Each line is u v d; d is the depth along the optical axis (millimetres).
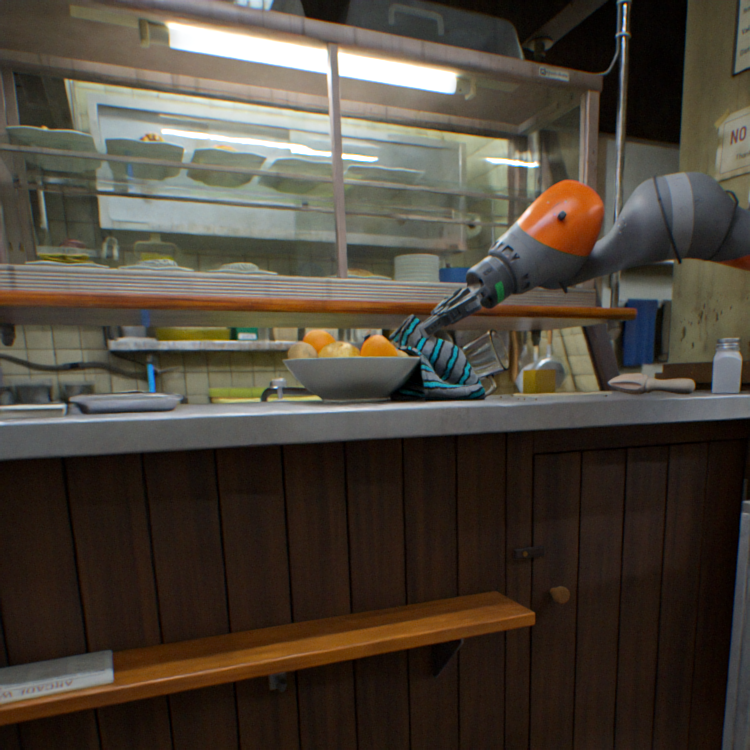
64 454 735
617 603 1269
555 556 1190
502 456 1110
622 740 1340
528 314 1389
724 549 1359
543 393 1252
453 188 1355
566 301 1449
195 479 922
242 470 946
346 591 1042
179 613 947
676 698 1380
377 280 1276
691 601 1346
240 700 1007
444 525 1090
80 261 1156
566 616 1225
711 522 1330
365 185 1266
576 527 1197
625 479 1225
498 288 1123
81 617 898
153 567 937
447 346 1128
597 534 1220
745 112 1313
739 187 1346
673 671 1362
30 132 1071
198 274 1150
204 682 852
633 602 1284
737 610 974
